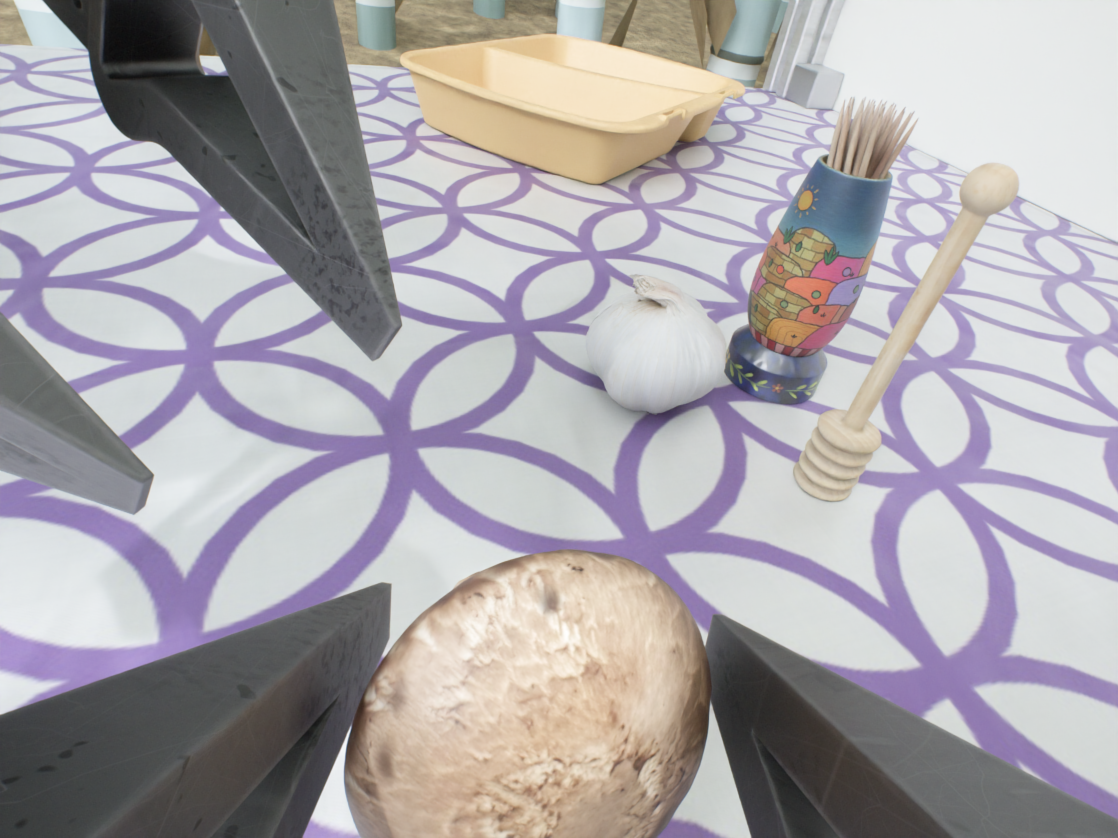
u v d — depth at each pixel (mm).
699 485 215
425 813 68
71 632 149
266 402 218
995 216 483
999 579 200
